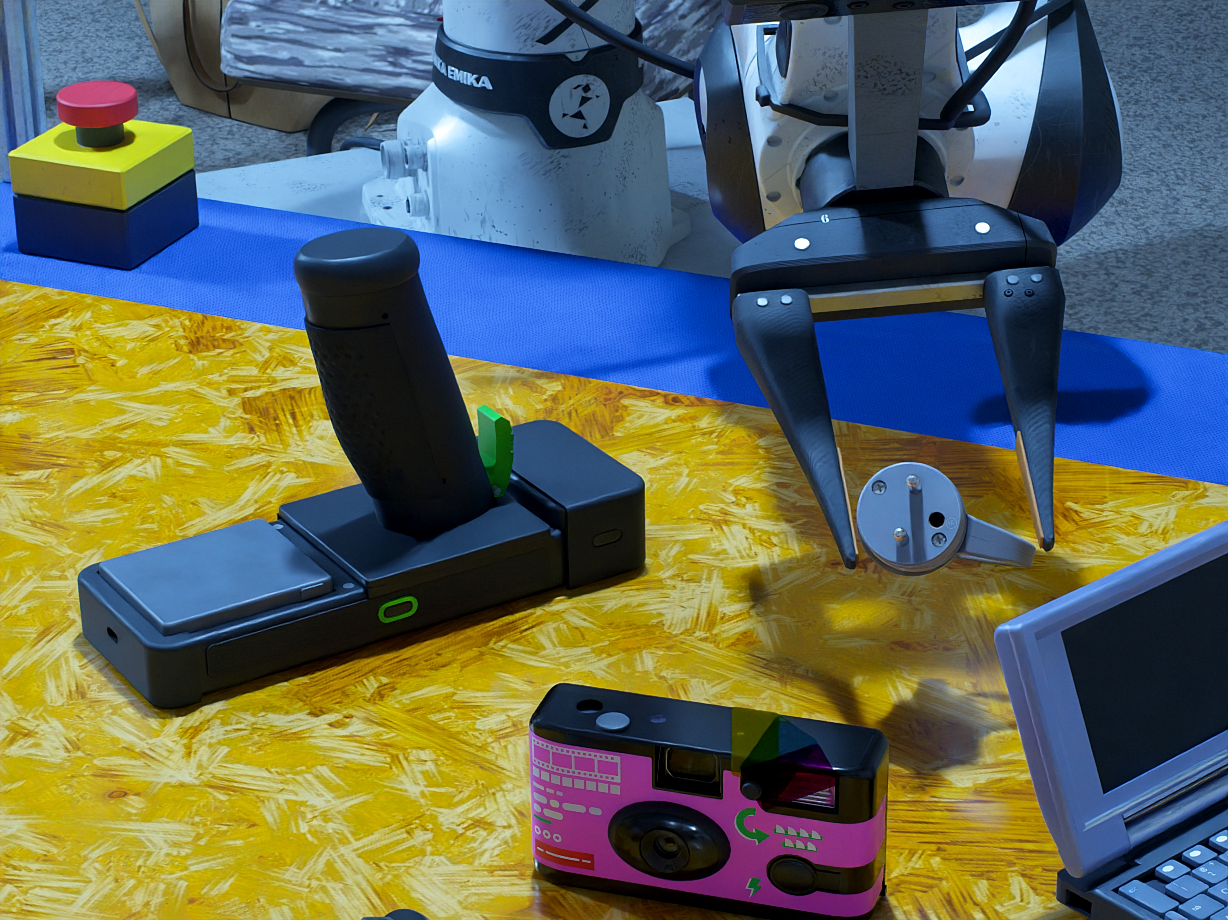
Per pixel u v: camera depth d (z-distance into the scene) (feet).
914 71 3.782
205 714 3.743
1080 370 4.657
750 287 3.883
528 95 5.678
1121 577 3.330
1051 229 4.414
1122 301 11.445
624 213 5.846
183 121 13.408
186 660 3.728
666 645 3.884
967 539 3.630
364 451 3.884
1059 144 4.331
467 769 3.620
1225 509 4.210
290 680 3.816
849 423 4.477
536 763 3.342
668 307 4.900
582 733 3.298
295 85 9.120
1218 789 3.394
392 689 3.793
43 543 4.163
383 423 3.861
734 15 3.654
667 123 6.695
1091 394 4.577
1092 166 4.358
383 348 3.813
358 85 9.014
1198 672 3.404
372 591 3.846
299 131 13.257
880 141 3.853
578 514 3.975
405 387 3.851
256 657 3.788
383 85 8.978
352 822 3.518
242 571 3.855
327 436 4.460
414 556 3.896
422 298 3.847
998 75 4.345
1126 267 11.748
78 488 4.315
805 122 3.986
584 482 4.031
